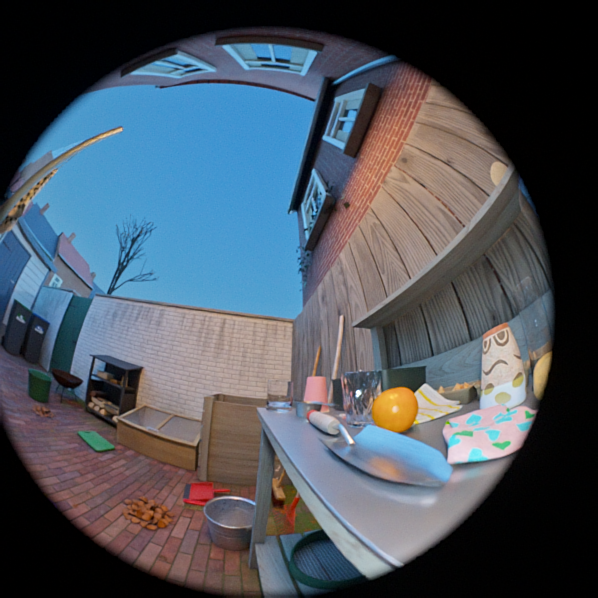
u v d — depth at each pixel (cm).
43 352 129.2
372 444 11.5
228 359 208.0
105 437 84.6
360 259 87.9
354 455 10.4
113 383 140.8
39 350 113.3
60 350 151.5
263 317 237.6
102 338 184.6
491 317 15.9
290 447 14.8
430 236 37.8
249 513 43.6
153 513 29.1
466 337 24.3
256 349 219.0
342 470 8.4
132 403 151.3
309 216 282.3
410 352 46.7
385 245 65.1
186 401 175.7
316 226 212.0
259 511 28.1
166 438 104.9
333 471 8.5
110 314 203.9
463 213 20.9
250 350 217.3
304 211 294.9
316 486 6.6
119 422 100.1
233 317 234.6
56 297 186.1
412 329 47.5
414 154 31.4
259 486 33.3
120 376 166.7
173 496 53.1
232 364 205.9
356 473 7.4
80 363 156.1
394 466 6.4
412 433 12.1
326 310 131.7
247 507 46.6
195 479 83.9
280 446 15.7
